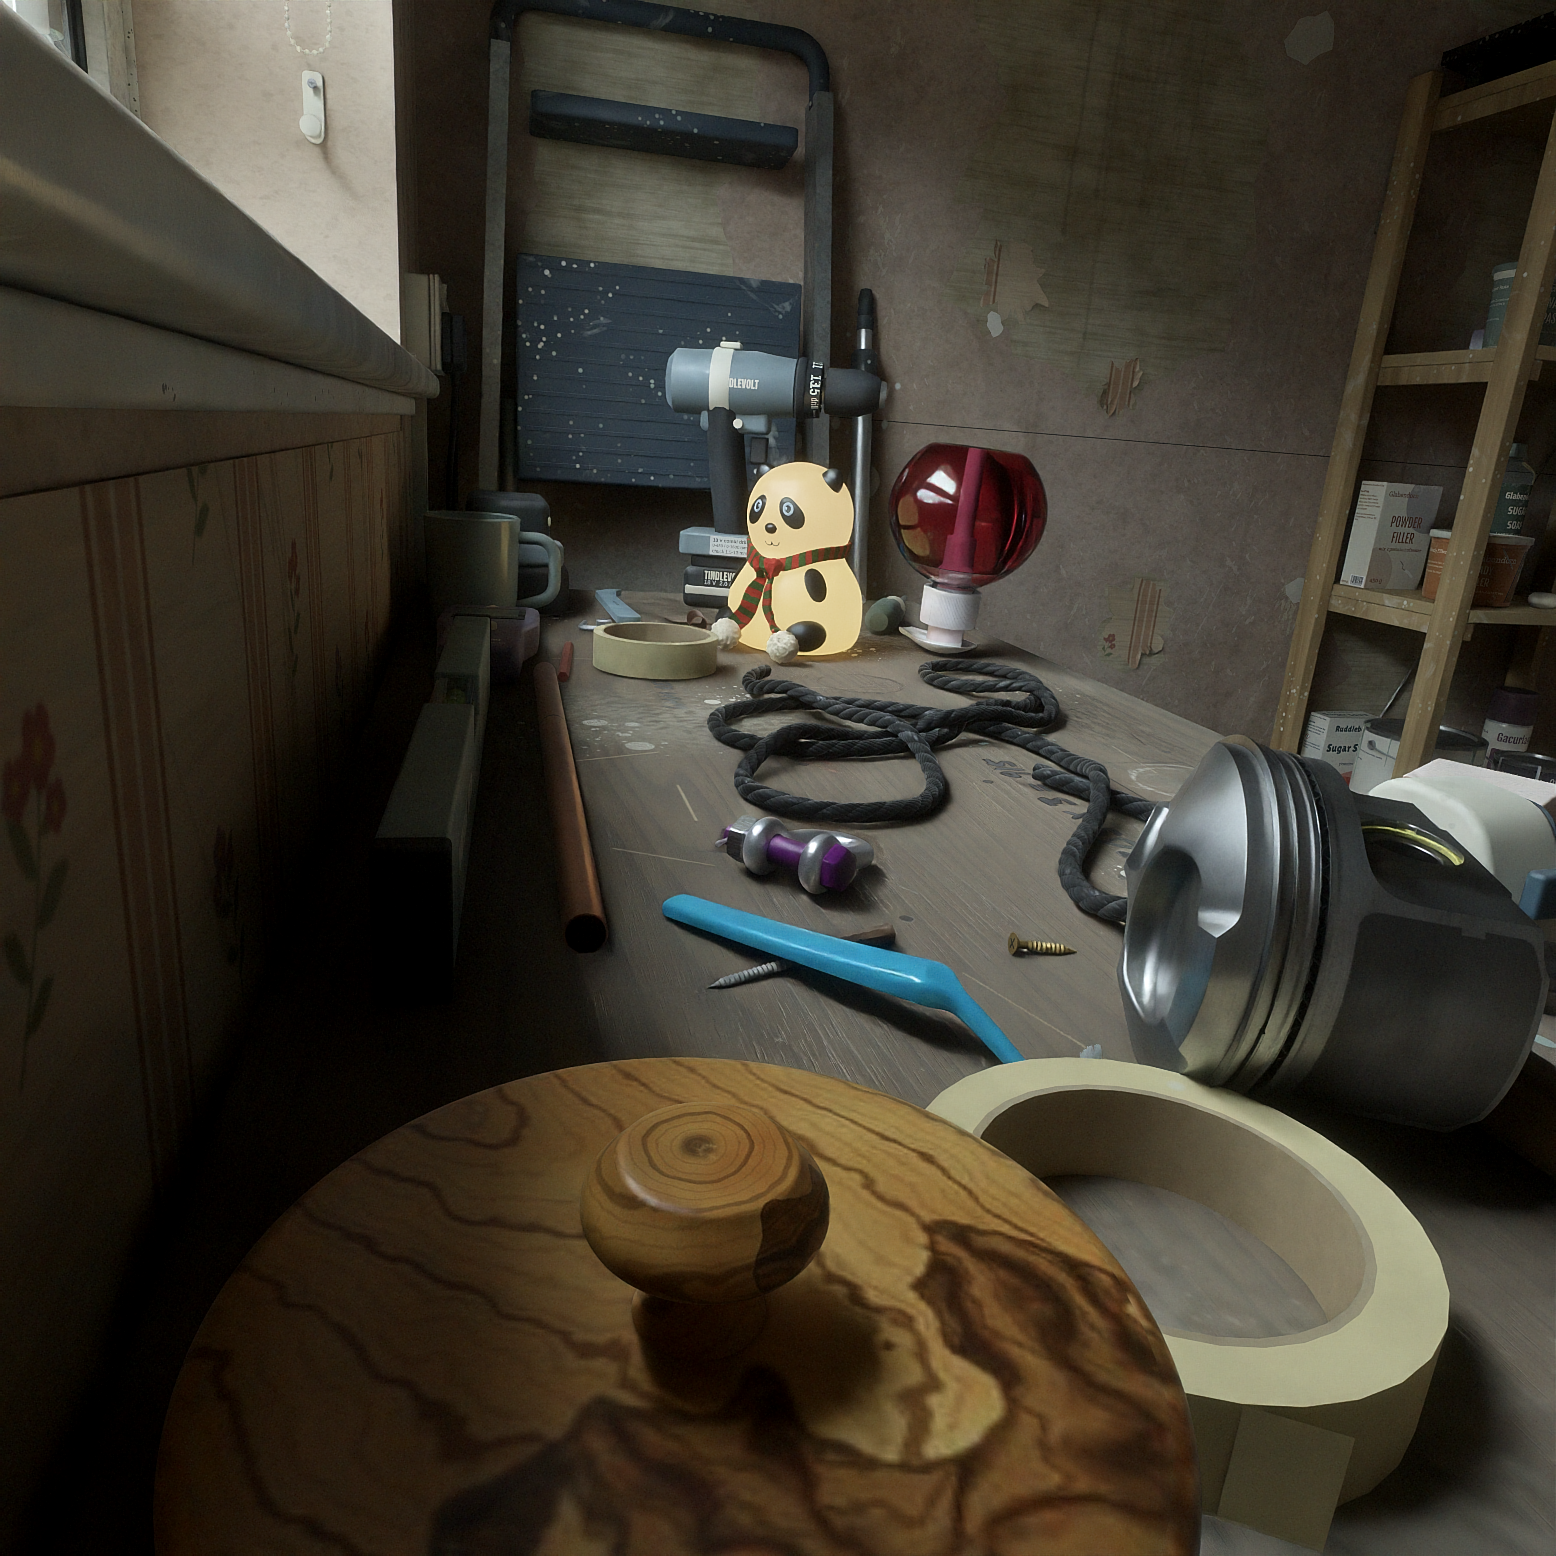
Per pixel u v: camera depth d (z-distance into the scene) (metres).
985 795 0.564
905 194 1.373
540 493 1.374
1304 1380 0.183
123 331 0.195
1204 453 1.576
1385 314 1.527
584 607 1.052
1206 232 1.480
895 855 0.472
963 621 0.914
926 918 0.411
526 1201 0.128
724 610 0.906
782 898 0.419
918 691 0.795
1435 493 1.590
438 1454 0.096
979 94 1.359
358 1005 0.322
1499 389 1.347
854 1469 0.098
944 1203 0.133
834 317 1.396
